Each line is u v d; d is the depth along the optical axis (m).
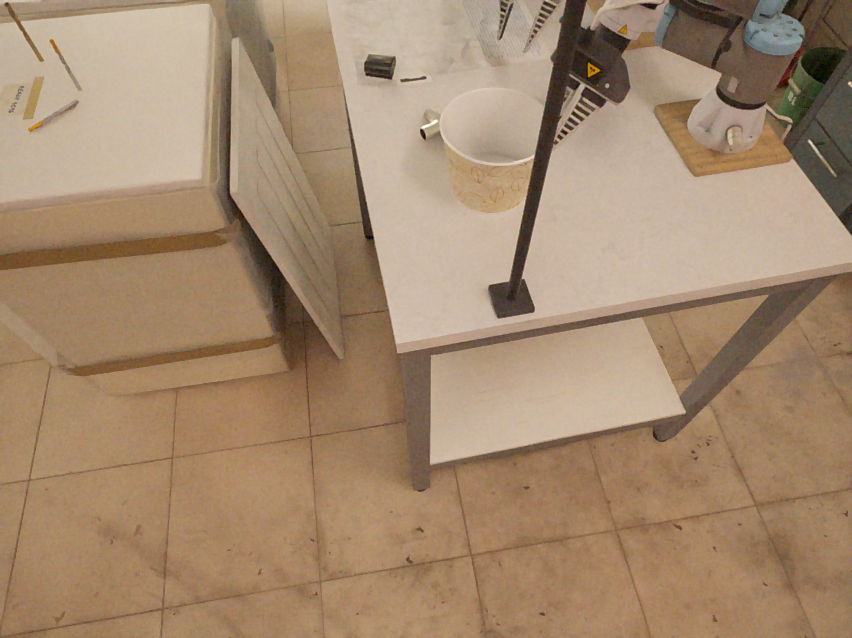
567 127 0.891
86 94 1.249
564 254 0.975
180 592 1.517
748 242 0.985
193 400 1.800
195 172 1.125
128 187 1.111
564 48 0.548
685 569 1.536
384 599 1.505
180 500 1.640
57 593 1.518
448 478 1.667
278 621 1.480
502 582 1.524
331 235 2.123
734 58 0.966
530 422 1.504
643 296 0.930
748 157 1.069
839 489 1.642
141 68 1.294
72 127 1.195
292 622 1.479
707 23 0.968
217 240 1.262
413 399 1.101
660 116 1.138
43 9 1.461
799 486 1.647
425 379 1.039
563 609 1.489
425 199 1.042
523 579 1.527
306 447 1.719
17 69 1.296
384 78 1.217
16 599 1.511
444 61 1.247
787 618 1.474
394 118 1.155
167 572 1.542
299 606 1.498
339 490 1.652
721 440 1.720
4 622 1.484
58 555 1.567
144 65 1.299
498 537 1.583
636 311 0.980
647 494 1.639
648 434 1.731
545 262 0.966
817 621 1.471
